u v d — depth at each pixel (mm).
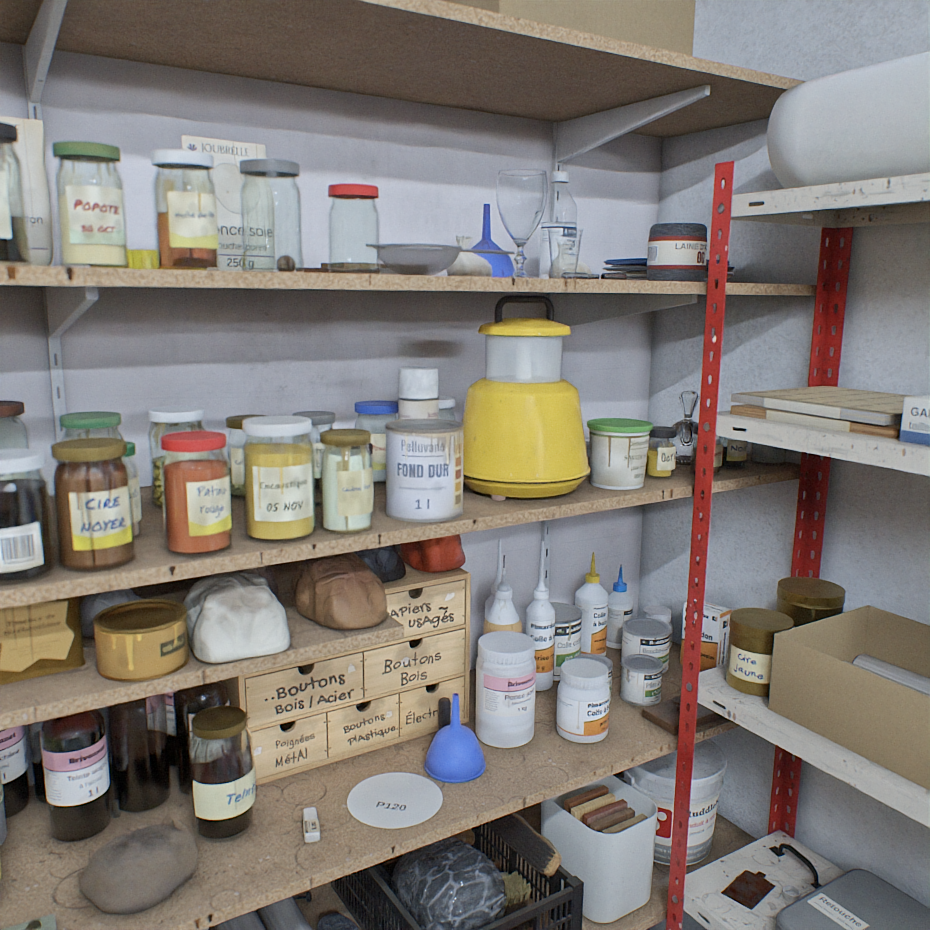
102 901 1072
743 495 1747
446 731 1411
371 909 1486
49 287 1208
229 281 962
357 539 1106
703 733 1557
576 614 1763
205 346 1402
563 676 1513
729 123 1665
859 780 1205
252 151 1250
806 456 1559
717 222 1323
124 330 1331
